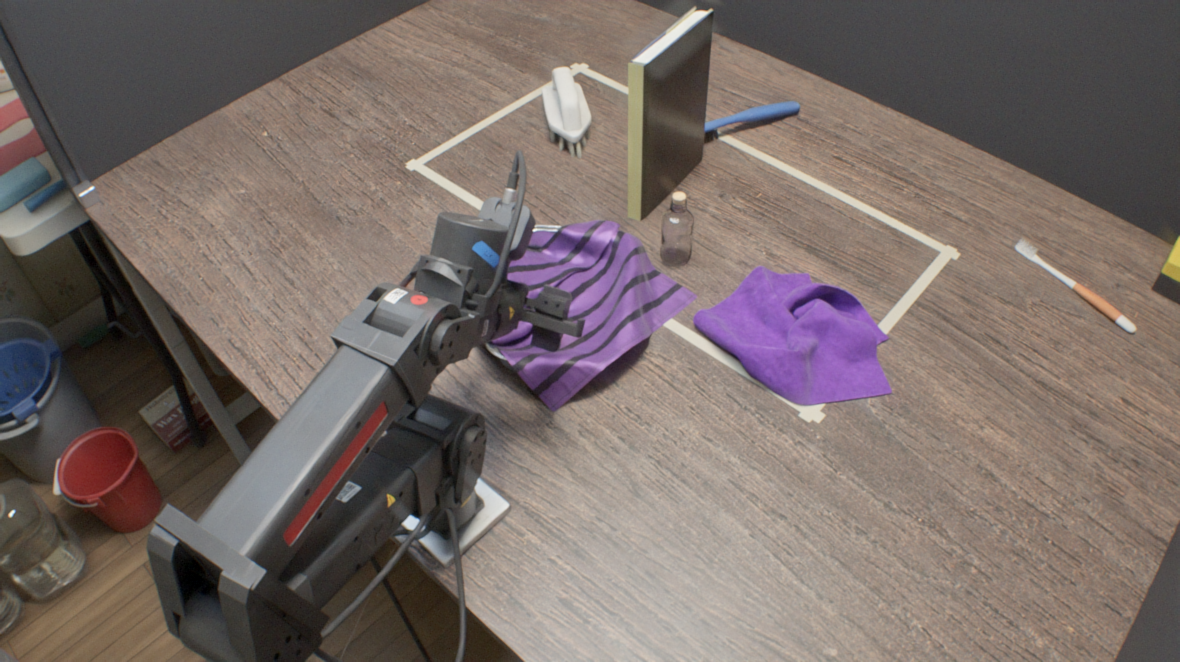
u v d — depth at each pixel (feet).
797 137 4.024
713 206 3.698
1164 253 3.444
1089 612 2.402
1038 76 3.505
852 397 2.981
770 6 4.322
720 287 3.371
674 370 3.099
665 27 4.755
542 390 2.992
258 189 3.886
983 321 3.212
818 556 2.588
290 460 1.766
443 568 2.600
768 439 2.886
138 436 6.164
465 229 2.189
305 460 1.766
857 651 2.377
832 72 4.298
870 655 2.366
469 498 2.581
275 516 1.677
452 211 3.726
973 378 3.028
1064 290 3.310
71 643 5.044
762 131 4.061
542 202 3.747
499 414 2.990
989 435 2.859
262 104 4.375
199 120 4.691
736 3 4.466
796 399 2.965
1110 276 3.357
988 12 3.499
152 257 3.600
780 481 2.774
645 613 2.486
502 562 2.610
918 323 3.215
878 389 3.001
